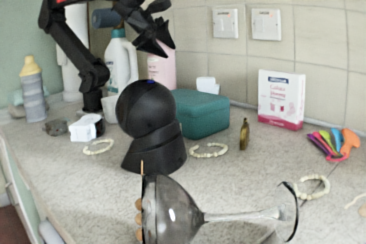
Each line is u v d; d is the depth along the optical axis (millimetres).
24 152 598
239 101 864
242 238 331
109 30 1311
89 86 797
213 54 887
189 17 915
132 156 496
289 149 562
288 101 647
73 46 791
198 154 548
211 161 533
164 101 471
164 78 844
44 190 445
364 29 518
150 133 472
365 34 521
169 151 486
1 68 1206
